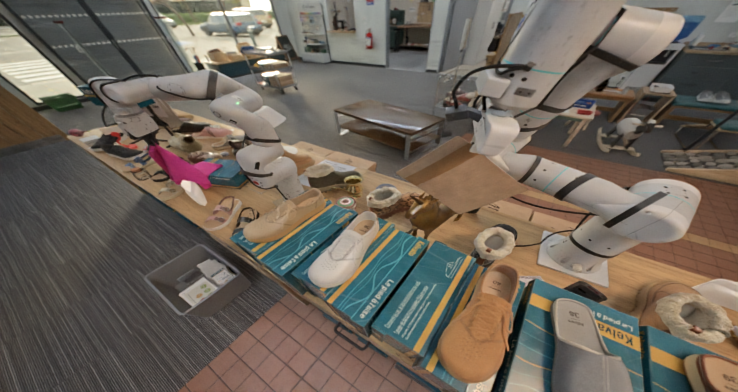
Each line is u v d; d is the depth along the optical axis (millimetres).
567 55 341
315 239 698
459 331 454
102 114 790
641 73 3955
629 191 614
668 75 3691
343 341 1276
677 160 2527
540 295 536
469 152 566
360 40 6434
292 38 7457
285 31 7186
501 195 663
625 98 3142
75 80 4557
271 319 1374
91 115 4145
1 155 2999
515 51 367
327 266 573
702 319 583
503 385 418
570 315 486
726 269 1559
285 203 713
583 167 2529
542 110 532
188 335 1316
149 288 1544
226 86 741
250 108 735
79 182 2523
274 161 875
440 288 573
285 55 7028
